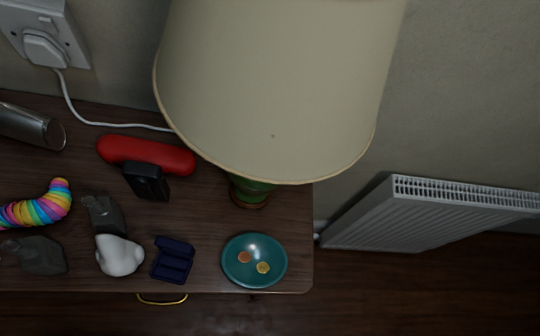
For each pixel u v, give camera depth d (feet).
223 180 1.946
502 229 5.794
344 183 3.127
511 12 1.380
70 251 1.655
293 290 1.946
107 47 1.543
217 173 1.943
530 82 1.794
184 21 0.728
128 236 1.744
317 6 0.597
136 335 3.997
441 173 2.924
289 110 0.801
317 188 3.243
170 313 4.148
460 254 5.600
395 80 1.772
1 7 1.250
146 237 1.768
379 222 3.303
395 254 5.236
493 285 5.681
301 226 2.034
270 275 1.888
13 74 1.708
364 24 0.652
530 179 3.063
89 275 1.660
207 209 1.888
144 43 1.522
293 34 0.641
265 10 0.611
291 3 0.594
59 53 1.419
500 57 1.619
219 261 1.855
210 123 0.883
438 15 1.392
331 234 3.958
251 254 1.897
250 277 1.872
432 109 2.022
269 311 4.506
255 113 0.813
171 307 4.164
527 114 2.078
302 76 0.721
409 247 4.449
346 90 0.789
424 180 2.673
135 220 1.768
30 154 1.682
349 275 4.943
